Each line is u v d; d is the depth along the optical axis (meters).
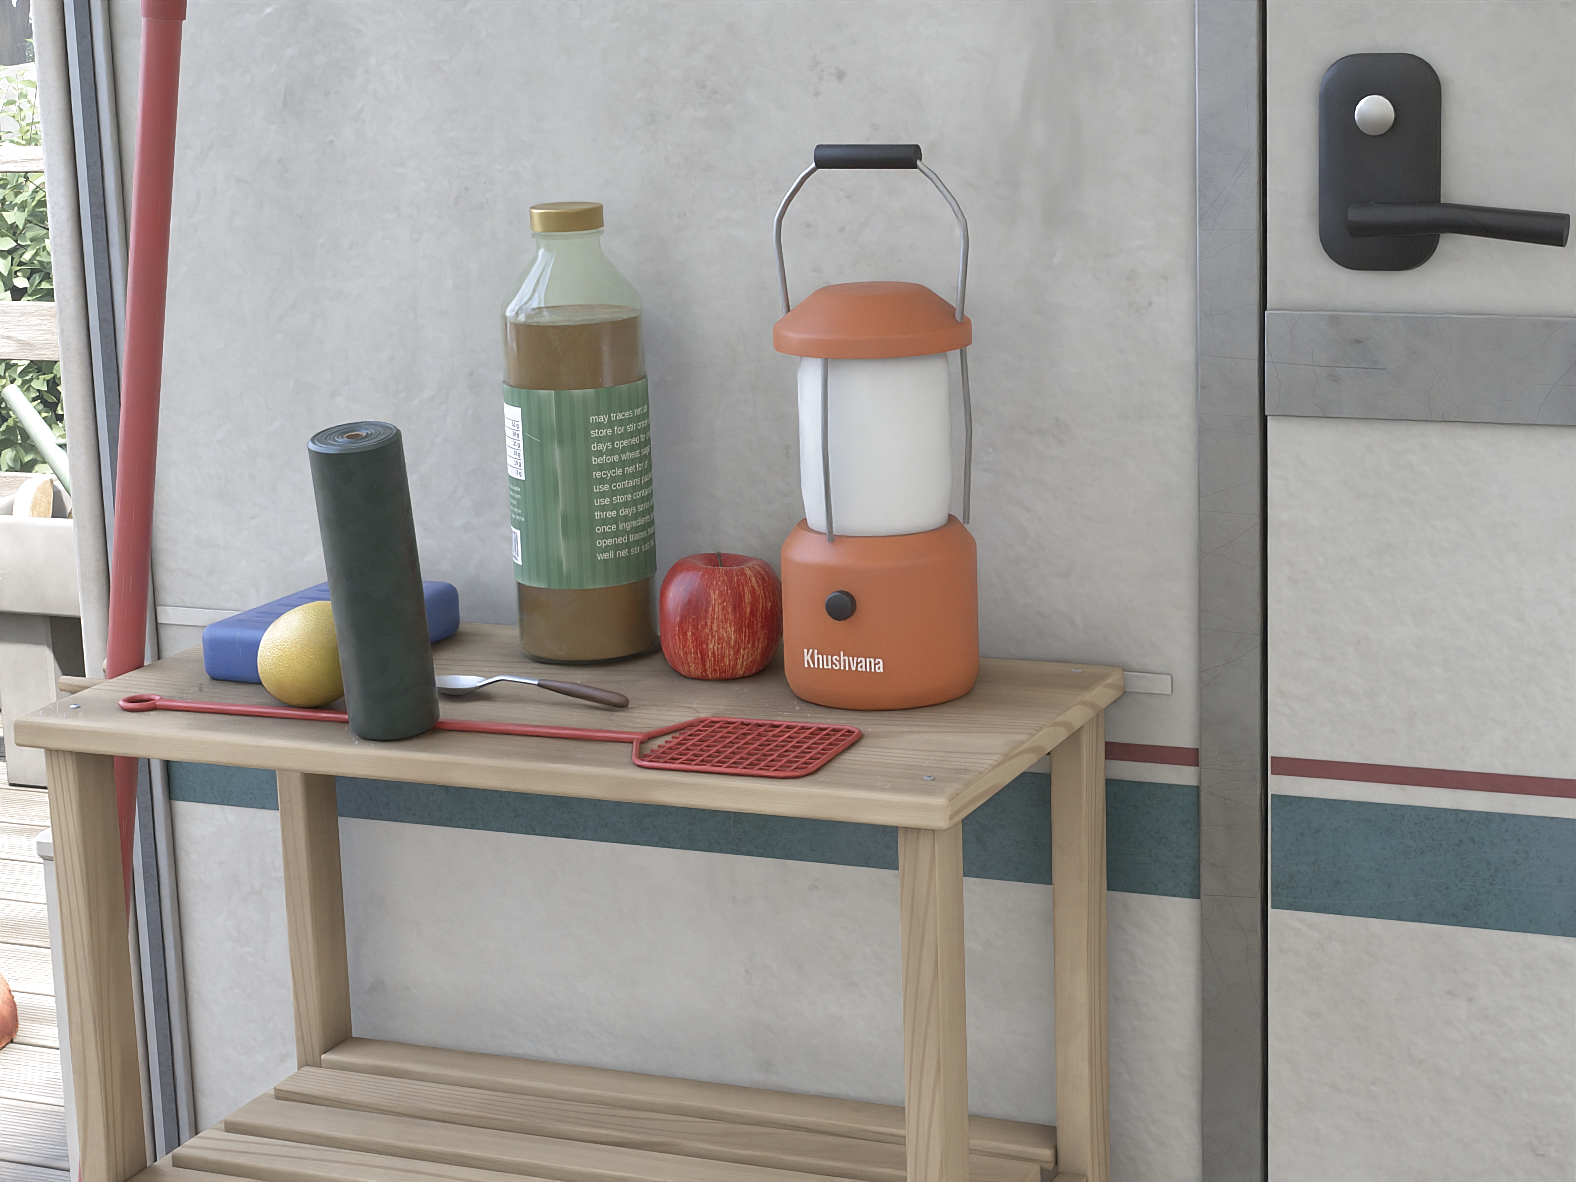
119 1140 1.924
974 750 1.718
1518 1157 1.872
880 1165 1.912
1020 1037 1.990
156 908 2.224
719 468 1.989
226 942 2.218
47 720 1.851
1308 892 1.889
